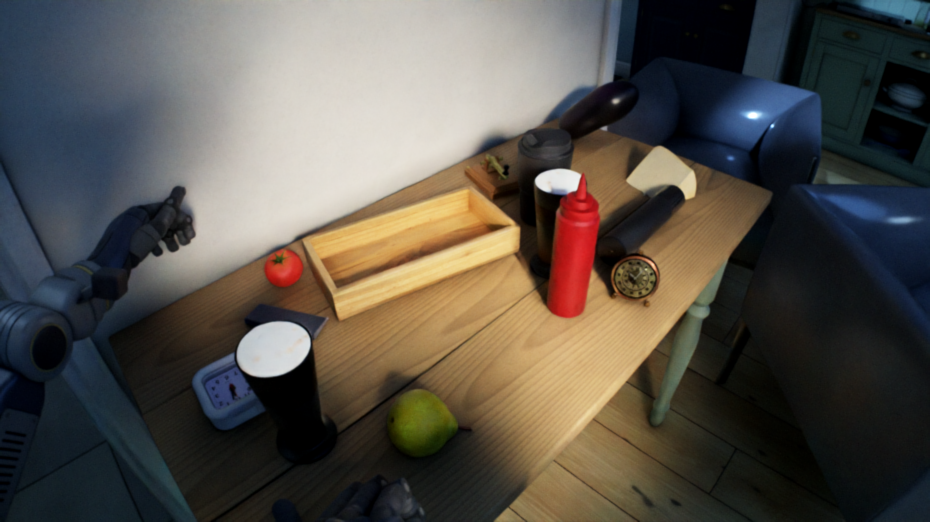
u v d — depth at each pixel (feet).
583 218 1.989
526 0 3.471
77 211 1.918
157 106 2.023
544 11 3.660
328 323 2.274
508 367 2.060
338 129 2.797
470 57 3.311
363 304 2.302
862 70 8.732
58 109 1.711
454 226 2.848
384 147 3.097
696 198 3.153
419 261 2.367
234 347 2.141
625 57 13.244
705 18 10.864
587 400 1.913
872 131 10.032
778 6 9.160
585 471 4.305
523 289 2.459
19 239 1.707
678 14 11.289
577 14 3.971
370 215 3.018
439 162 3.509
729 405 4.802
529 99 3.963
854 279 2.927
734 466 4.226
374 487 0.960
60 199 1.843
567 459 4.415
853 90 9.028
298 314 2.301
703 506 3.933
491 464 1.696
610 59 4.490
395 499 0.881
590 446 4.517
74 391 2.121
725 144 6.245
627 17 12.676
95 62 1.753
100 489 3.945
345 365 2.071
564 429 1.808
